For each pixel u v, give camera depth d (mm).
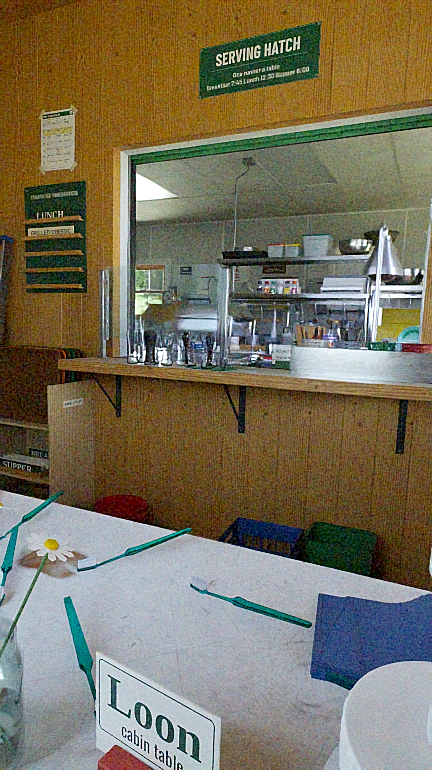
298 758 392
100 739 377
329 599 617
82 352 2367
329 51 1797
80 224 2347
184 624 563
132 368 1972
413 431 1827
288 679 480
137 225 7274
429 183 4757
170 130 2104
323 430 1972
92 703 442
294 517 2069
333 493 1985
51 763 381
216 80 1990
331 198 5419
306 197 5413
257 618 579
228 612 589
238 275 6718
